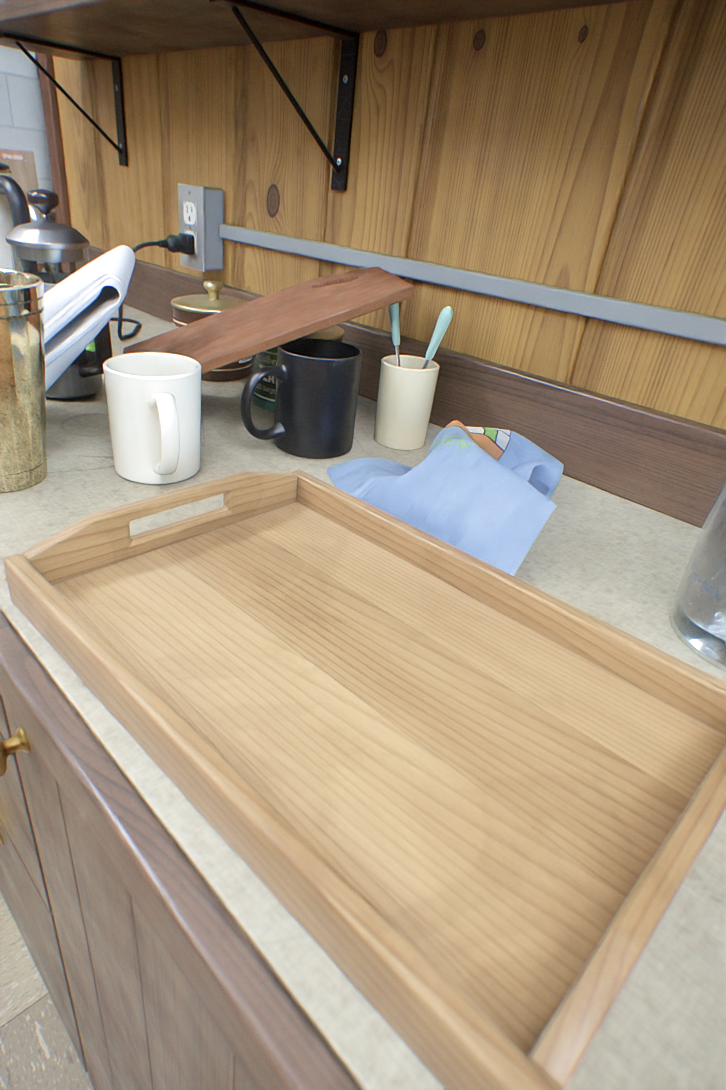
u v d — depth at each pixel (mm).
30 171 3154
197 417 553
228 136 907
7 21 844
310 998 219
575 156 578
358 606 409
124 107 1075
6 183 887
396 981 201
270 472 504
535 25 573
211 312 791
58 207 1327
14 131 3061
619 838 274
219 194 943
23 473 522
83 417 686
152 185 1080
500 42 599
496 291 658
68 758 299
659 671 350
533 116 595
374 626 392
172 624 377
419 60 663
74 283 606
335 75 748
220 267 995
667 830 280
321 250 821
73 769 295
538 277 635
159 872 253
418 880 250
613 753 317
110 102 1102
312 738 310
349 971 222
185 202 961
